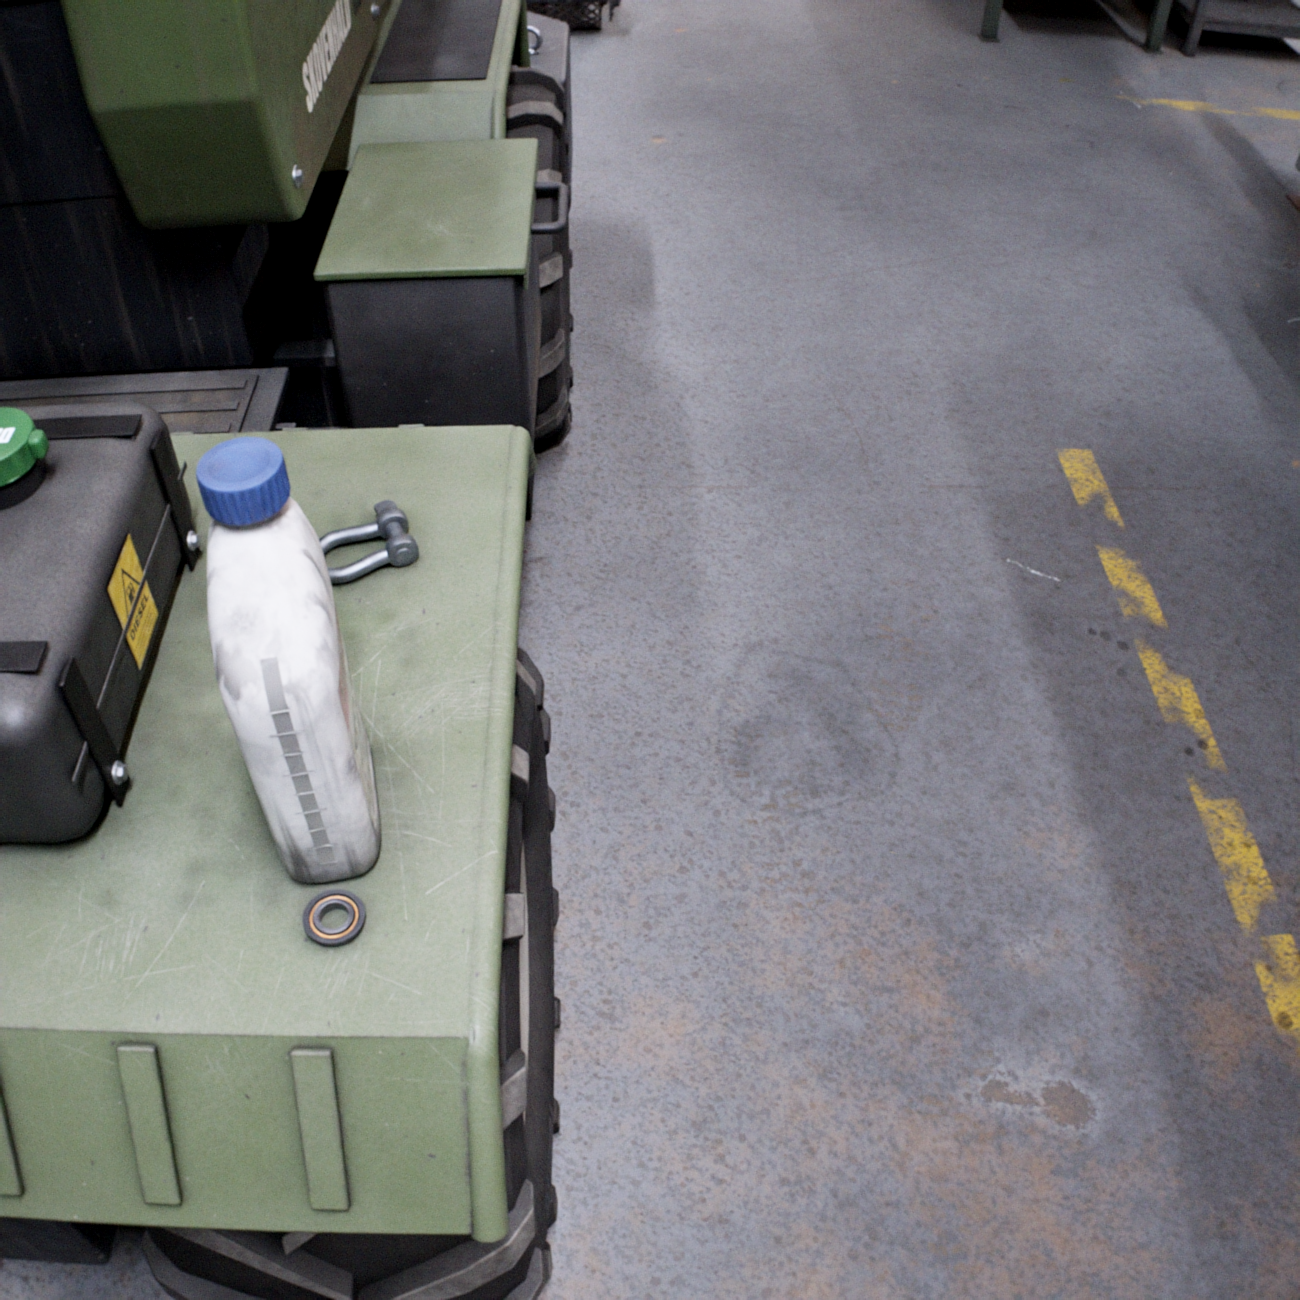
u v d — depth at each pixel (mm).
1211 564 1888
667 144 2879
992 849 1522
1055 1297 1149
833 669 1726
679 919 1453
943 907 1465
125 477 756
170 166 1066
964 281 2459
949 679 1716
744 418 2121
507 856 860
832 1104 1296
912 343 2294
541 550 1887
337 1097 629
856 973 1405
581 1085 1309
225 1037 622
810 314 2356
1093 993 1384
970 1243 1190
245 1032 623
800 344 2283
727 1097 1301
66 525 712
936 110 3066
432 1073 630
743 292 2407
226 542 580
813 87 3147
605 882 1487
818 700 1687
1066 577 1861
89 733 674
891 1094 1303
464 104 1445
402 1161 641
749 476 2013
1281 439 2121
